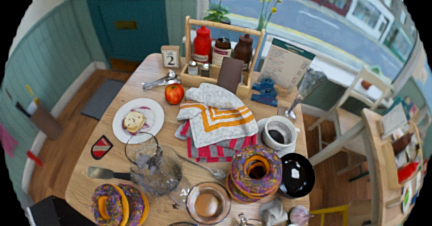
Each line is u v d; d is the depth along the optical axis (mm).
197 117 432
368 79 793
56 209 342
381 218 285
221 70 484
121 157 378
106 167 354
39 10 478
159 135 433
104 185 249
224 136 406
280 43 430
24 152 664
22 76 579
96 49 1395
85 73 1474
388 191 346
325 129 1441
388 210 291
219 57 523
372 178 474
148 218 299
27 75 648
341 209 641
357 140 850
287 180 370
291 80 526
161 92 530
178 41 1198
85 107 1287
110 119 443
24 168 625
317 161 1067
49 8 610
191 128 414
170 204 328
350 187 1063
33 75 733
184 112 430
